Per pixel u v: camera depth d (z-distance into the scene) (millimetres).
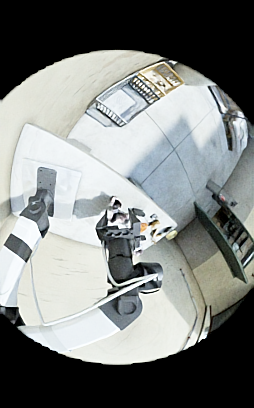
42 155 197
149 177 1022
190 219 1991
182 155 881
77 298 257
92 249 529
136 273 151
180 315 363
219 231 931
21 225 129
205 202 1694
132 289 113
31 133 139
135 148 785
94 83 180
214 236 1298
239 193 1003
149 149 807
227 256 835
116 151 778
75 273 351
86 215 385
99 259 507
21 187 229
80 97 237
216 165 1031
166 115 561
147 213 454
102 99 389
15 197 241
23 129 116
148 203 411
